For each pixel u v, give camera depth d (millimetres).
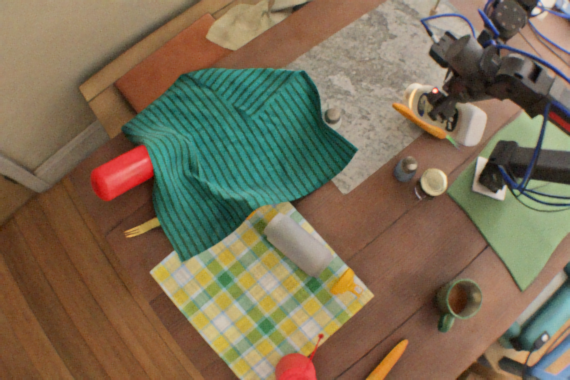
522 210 999
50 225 1765
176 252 985
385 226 998
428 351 933
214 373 928
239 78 1067
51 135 1558
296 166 1029
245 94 1065
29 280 1711
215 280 972
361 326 949
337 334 946
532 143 1038
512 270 967
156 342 1658
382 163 1030
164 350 1651
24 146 1486
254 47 1102
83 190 1023
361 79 1078
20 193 1695
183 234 996
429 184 952
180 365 1637
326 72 1083
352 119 1054
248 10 1431
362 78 1079
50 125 1508
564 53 1104
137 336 1663
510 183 880
